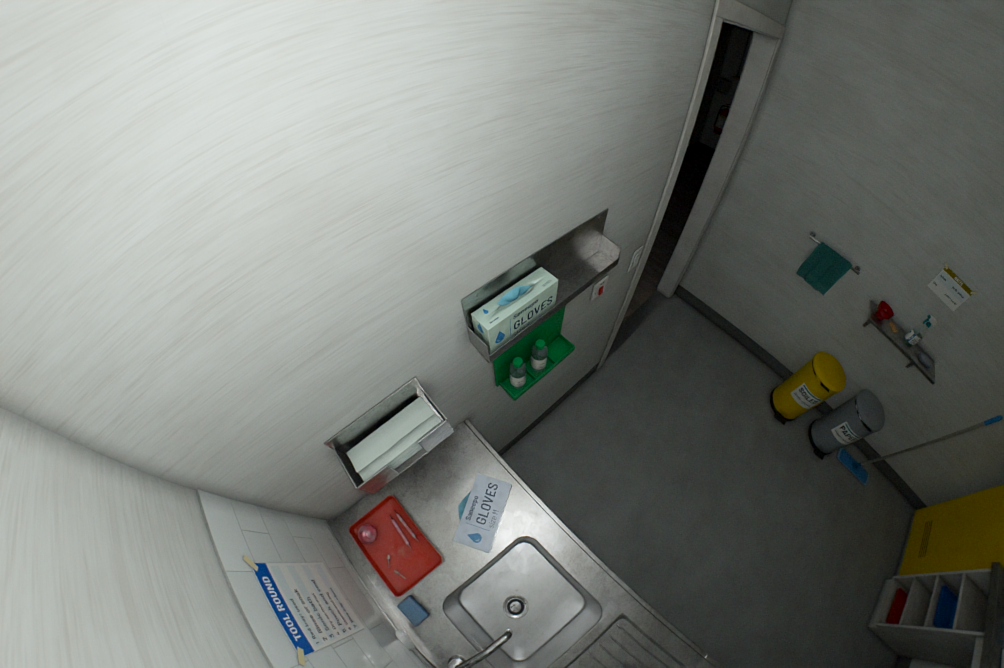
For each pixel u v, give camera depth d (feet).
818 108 3.593
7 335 0.379
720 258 7.036
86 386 0.708
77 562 0.437
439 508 3.216
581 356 5.732
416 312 2.072
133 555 0.710
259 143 0.876
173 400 1.107
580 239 2.966
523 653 2.732
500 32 1.185
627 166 2.722
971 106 1.523
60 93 0.287
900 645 2.483
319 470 2.343
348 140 1.112
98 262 0.612
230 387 1.345
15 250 0.344
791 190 4.852
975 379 2.776
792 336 6.405
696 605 4.464
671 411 6.823
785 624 3.862
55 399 0.591
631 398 7.040
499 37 1.202
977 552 2.039
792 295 5.949
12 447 0.386
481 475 3.248
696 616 4.336
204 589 0.976
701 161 13.881
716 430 6.502
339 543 2.785
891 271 3.846
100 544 0.579
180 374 1.088
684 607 4.474
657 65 2.030
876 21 1.975
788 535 4.965
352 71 0.936
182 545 1.047
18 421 0.446
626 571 4.993
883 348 4.522
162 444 1.139
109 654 0.334
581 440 6.527
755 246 6.136
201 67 0.573
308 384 1.752
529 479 6.086
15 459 0.381
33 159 0.303
